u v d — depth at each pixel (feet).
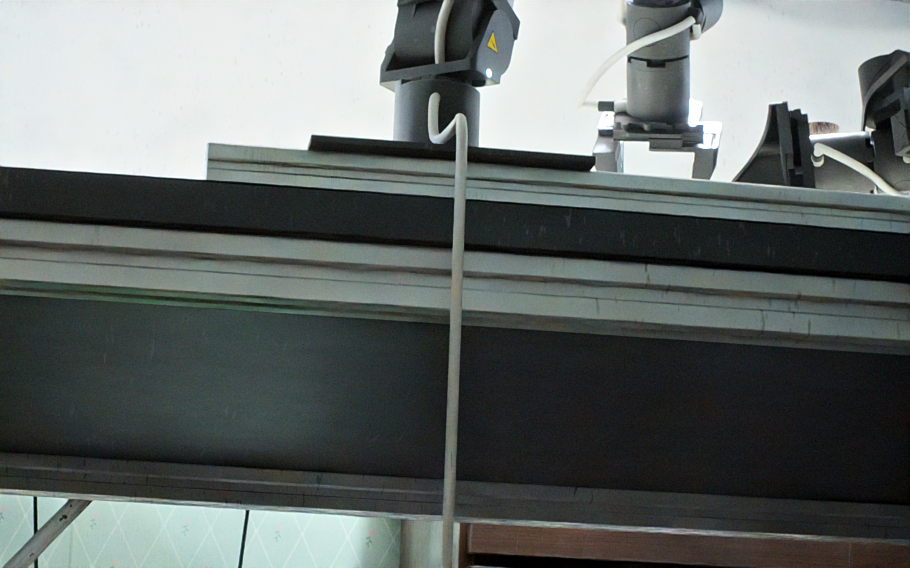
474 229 5.035
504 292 5.048
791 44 9.326
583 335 5.906
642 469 8.125
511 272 5.058
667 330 5.120
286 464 8.389
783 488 8.448
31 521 10.563
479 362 6.324
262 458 8.270
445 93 5.311
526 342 6.027
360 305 5.013
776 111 6.482
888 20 9.390
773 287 5.117
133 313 5.895
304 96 9.048
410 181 5.100
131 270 4.967
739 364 6.186
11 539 10.534
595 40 9.227
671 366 6.256
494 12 5.407
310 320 5.880
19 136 8.911
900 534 8.724
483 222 5.040
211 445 8.025
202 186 4.988
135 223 4.968
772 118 6.491
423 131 5.296
